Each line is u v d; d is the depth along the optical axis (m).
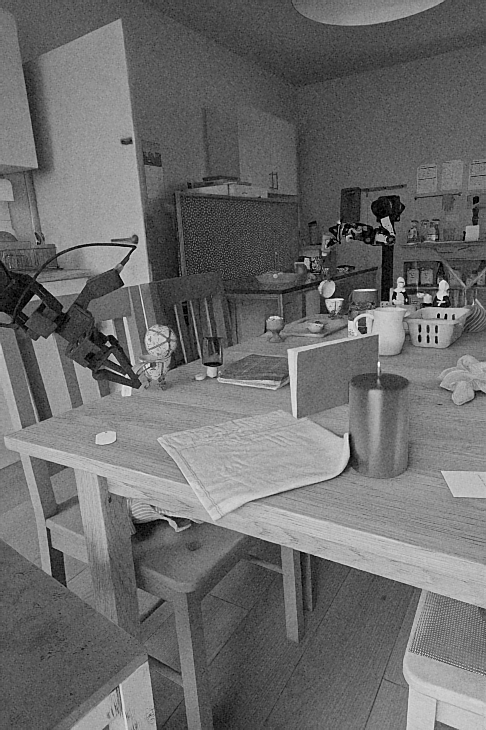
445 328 1.105
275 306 4.580
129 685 0.485
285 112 5.619
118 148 2.439
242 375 0.919
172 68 3.925
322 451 0.618
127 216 2.518
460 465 0.572
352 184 5.777
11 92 2.452
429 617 0.694
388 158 5.503
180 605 0.852
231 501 0.511
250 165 4.448
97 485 0.770
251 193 3.952
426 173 5.340
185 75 4.068
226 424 0.731
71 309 0.685
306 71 5.284
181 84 4.034
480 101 4.928
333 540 0.475
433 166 5.288
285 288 2.846
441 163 5.243
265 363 0.986
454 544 0.431
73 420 0.792
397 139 5.407
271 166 4.783
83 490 0.793
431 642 0.652
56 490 2.114
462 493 0.510
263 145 4.616
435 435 0.658
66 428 0.759
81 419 0.795
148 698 0.508
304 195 6.114
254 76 4.984
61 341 1.117
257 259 3.957
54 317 0.661
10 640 0.516
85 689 0.454
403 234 5.621
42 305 0.671
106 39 2.314
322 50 4.709
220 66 4.474
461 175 5.173
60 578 1.116
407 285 5.453
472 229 3.919
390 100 5.347
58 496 2.062
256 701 1.104
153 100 3.772
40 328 0.662
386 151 5.495
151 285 1.344
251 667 1.191
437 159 5.253
